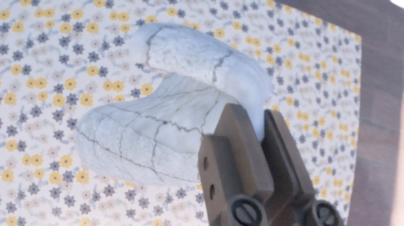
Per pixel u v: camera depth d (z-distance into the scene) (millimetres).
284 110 569
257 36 520
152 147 161
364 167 645
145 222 574
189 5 483
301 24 526
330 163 620
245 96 101
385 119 626
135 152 175
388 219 707
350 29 548
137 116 179
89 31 468
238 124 96
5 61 455
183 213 583
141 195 560
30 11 438
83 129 216
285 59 541
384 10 550
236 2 494
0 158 497
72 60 477
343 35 548
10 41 446
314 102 576
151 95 233
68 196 536
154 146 160
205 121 130
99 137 201
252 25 512
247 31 514
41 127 498
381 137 636
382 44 572
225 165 97
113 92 505
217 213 96
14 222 529
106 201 551
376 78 592
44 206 532
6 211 521
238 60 103
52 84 482
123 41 484
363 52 568
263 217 82
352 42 556
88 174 533
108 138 193
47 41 460
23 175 512
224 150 100
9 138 491
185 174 155
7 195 515
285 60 542
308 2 516
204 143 108
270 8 507
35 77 473
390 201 693
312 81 564
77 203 542
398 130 643
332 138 606
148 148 164
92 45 476
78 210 546
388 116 626
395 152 657
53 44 463
